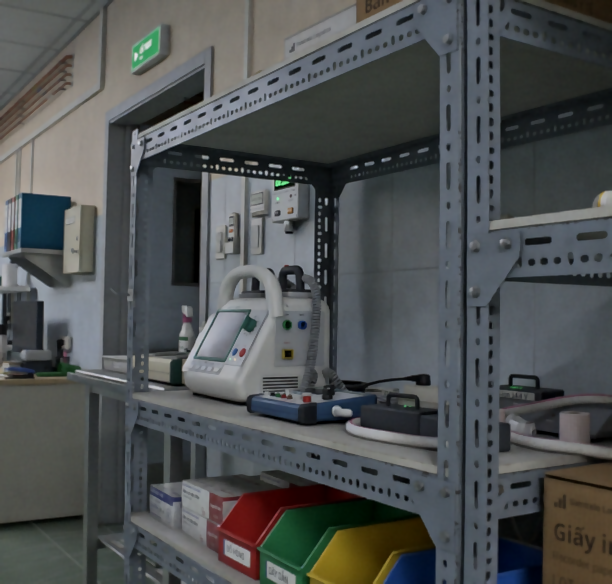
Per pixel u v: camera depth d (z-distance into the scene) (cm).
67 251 450.2
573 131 163.4
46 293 516.3
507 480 106.3
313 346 176.7
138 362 203.8
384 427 136.4
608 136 162.6
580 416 121.2
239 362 174.5
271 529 152.5
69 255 446.6
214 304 310.7
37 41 491.9
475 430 99.7
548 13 114.1
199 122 171.2
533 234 93.1
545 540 107.1
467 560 99.7
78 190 465.8
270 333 176.2
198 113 171.8
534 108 167.7
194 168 213.4
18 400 408.7
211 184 316.7
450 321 104.0
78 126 471.0
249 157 222.4
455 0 104.9
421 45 130.4
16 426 407.7
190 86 352.7
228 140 203.0
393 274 219.6
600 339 162.6
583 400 133.8
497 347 104.3
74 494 422.4
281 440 138.5
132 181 203.2
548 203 175.3
